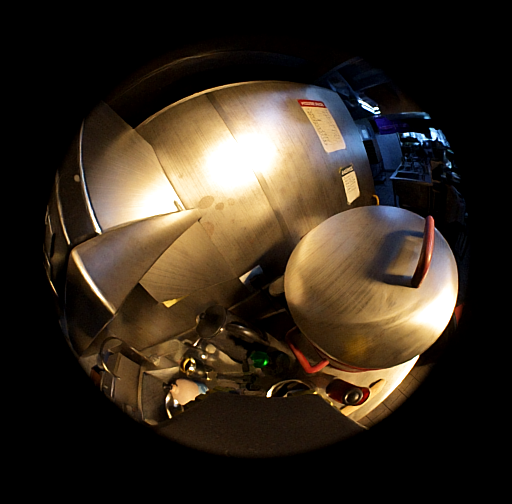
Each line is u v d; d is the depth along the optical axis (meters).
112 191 0.059
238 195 0.375
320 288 0.143
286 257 0.504
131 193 0.092
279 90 0.265
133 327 0.352
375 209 0.193
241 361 0.326
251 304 0.496
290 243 0.489
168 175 0.283
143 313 0.362
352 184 0.522
